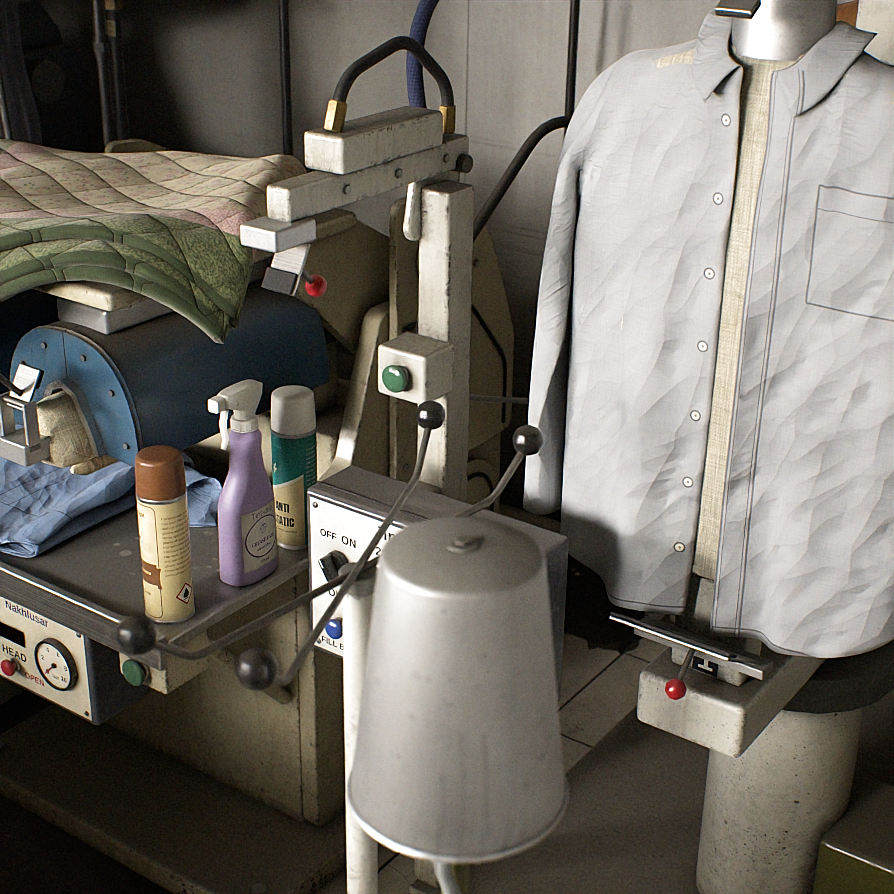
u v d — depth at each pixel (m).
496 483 2.648
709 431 1.727
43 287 1.862
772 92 1.541
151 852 2.430
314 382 2.195
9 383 1.873
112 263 1.802
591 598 3.321
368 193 1.743
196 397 1.995
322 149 1.680
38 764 2.640
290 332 2.141
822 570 1.698
